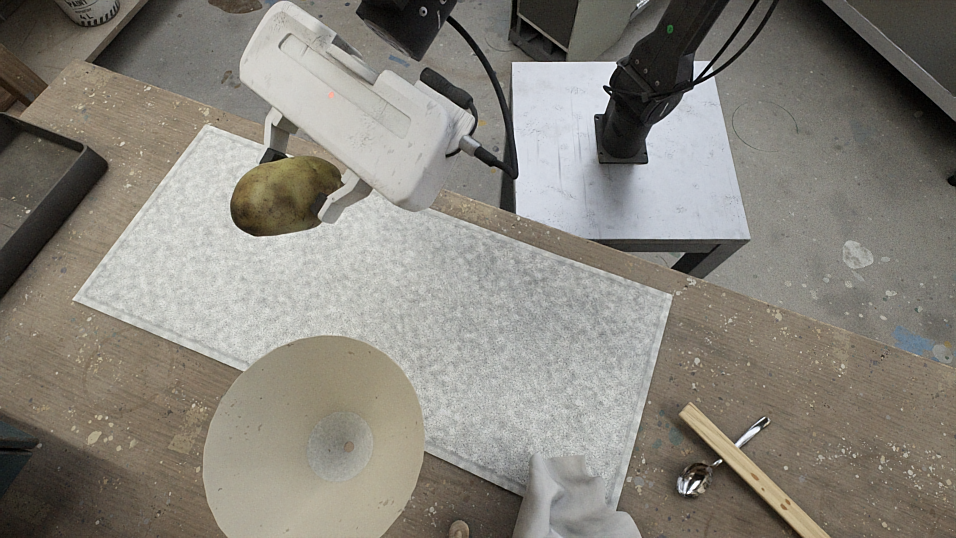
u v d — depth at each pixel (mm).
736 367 582
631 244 751
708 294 617
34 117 727
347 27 2007
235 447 350
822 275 1585
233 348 591
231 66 1933
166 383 580
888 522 521
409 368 581
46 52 1766
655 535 517
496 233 647
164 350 595
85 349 596
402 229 650
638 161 777
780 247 1623
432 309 607
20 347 598
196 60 1946
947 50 1658
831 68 1904
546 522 472
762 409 564
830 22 1993
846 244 1624
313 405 394
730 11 2022
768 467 541
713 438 536
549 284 619
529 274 624
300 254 637
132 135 715
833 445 549
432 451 546
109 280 626
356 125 350
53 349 597
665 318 601
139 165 695
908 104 1836
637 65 652
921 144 1769
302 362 372
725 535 517
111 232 656
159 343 598
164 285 623
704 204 751
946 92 1598
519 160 784
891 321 1526
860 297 1556
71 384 581
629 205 752
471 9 2040
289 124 397
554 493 490
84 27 1810
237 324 603
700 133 801
